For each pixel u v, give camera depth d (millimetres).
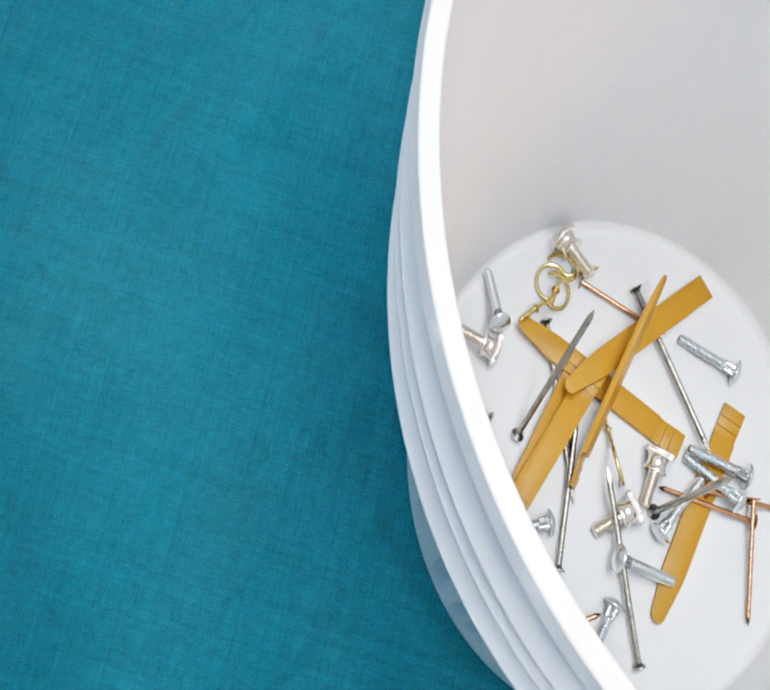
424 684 517
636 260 576
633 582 527
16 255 574
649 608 524
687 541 529
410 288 236
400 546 535
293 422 552
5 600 523
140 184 588
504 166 454
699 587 527
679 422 551
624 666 516
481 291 569
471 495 223
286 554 533
